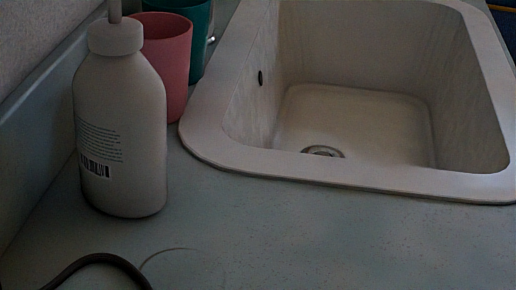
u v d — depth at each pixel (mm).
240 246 500
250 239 507
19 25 485
